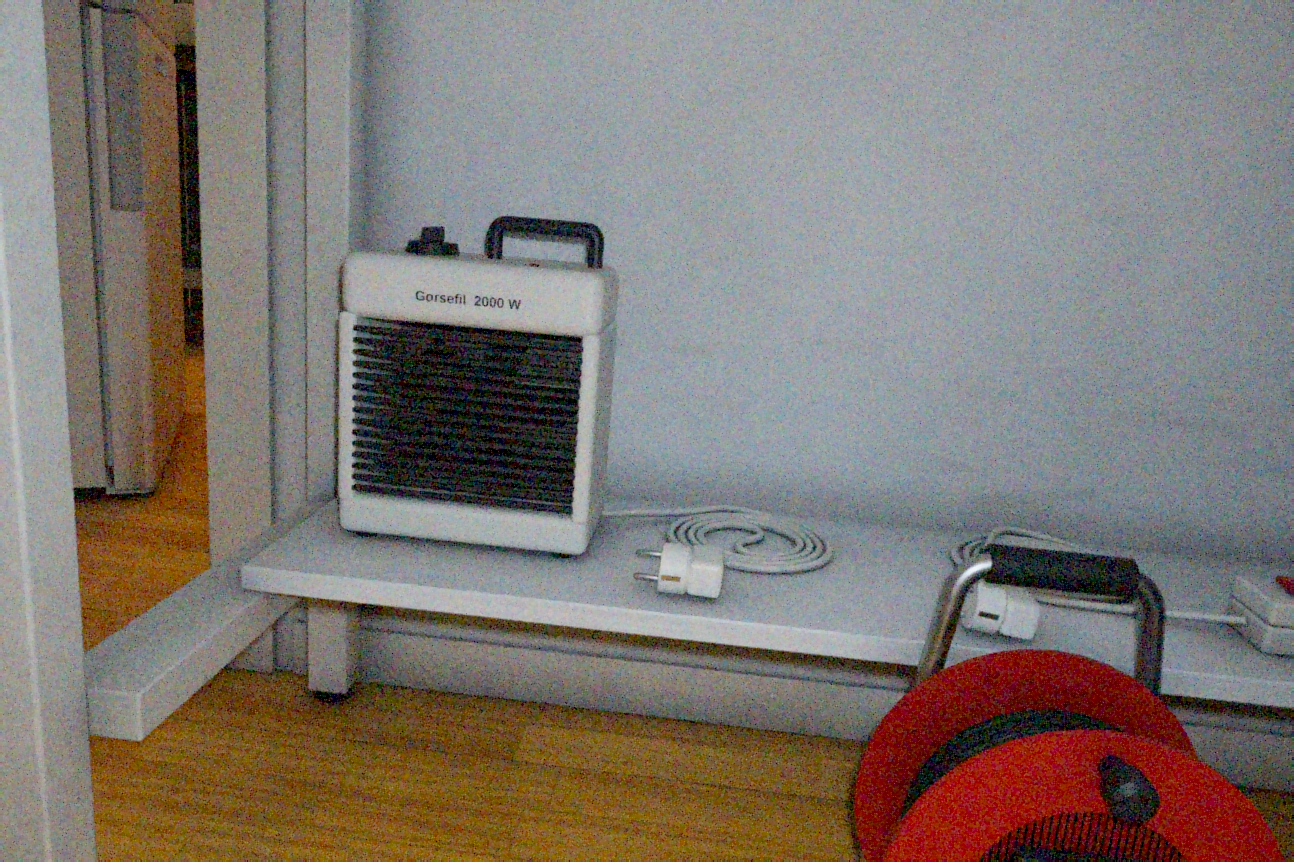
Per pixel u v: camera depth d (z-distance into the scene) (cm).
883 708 95.8
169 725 89.8
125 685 55.0
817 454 91.4
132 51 137.3
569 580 70.5
